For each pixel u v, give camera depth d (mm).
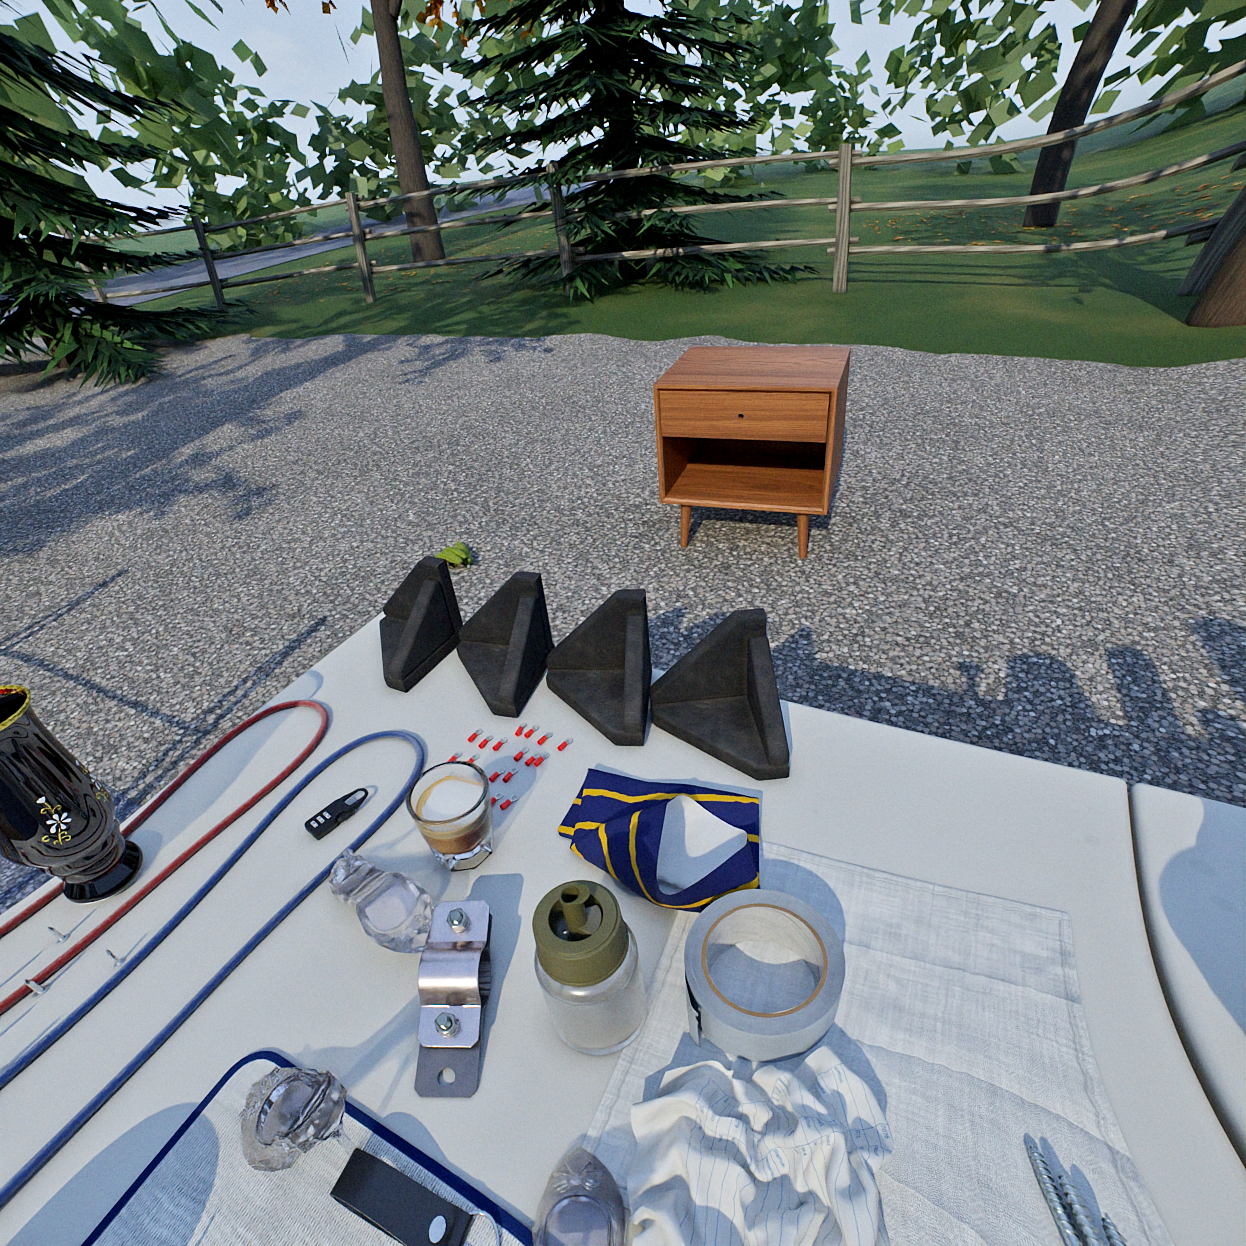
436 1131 440
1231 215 4831
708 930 500
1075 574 2183
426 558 851
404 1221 393
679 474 2576
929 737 694
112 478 3872
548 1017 502
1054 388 3622
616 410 3910
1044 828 589
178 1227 424
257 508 3243
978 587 2177
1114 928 507
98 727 2001
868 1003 485
